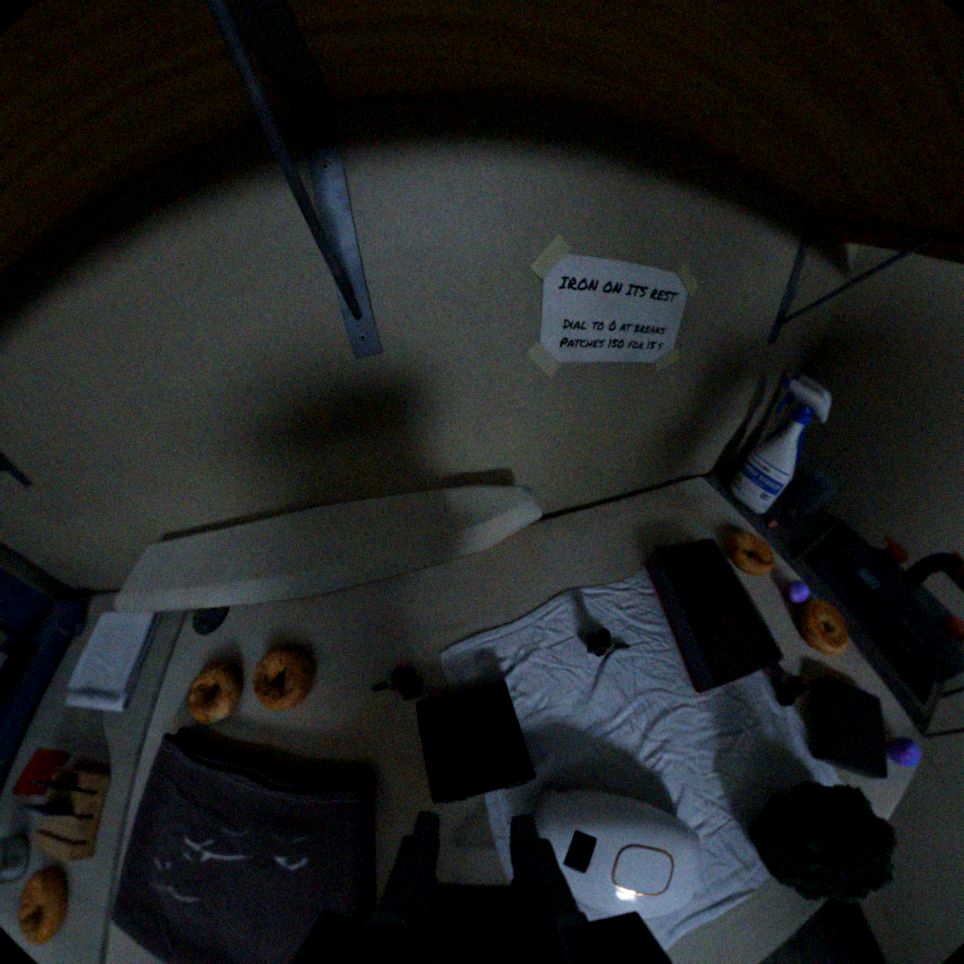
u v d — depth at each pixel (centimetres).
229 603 21.6
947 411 15.4
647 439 41.6
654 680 24.8
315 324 20.4
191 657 25.7
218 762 15.0
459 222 17.9
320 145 10.9
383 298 20.7
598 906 7.7
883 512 28.4
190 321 15.8
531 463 38.8
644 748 19.6
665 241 21.2
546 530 43.6
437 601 35.2
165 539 29.5
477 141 13.5
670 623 29.3
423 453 33.2
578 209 18.4
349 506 29.6
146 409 18.3
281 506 32.4
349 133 11.0
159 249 11.0
